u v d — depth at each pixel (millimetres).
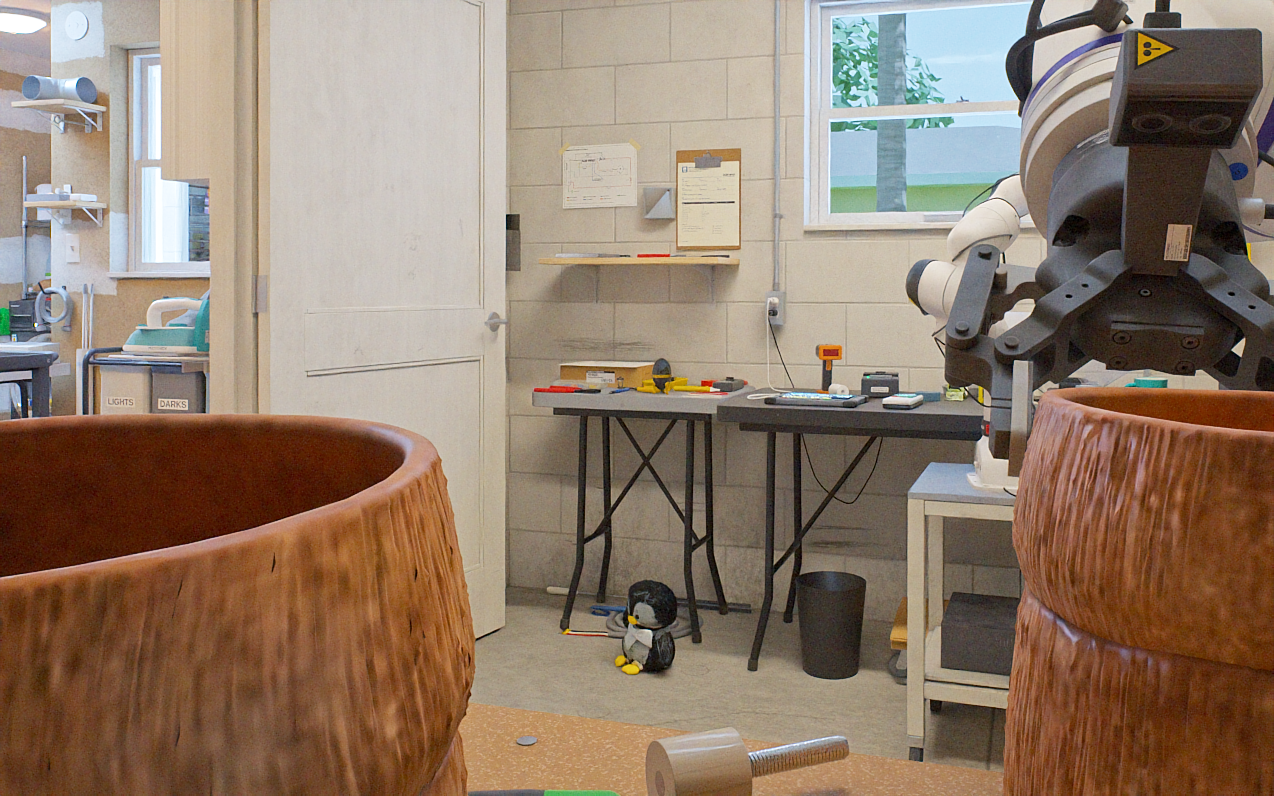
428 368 3088
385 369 2935
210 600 121
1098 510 224
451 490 3179
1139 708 214
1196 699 205
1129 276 406
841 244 3521
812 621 2974
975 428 2798
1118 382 3271
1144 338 393
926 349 3441
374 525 145
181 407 3834
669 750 341
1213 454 206
